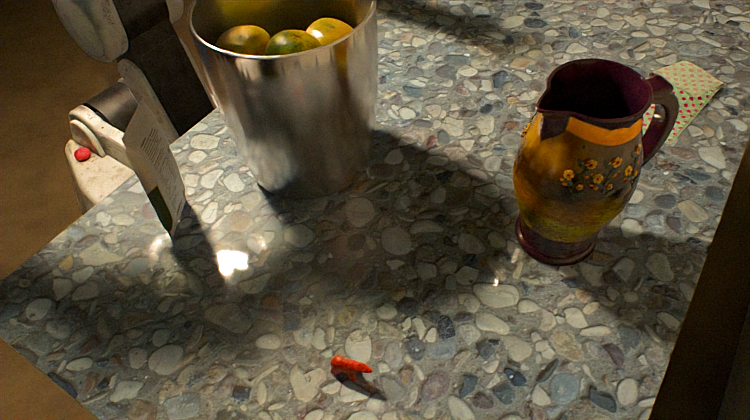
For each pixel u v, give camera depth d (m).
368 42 0.676
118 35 1.101
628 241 0.743
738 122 0.878
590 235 0.670
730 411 1.276
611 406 0.606
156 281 0.742
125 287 0.738
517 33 1.065
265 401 0.629
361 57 0.674
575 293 0.697
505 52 1.028
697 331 1.493
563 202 0.613
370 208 0.804
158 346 0.680
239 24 0.797
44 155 2.079
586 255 0.720
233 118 0.714
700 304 1.544
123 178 1.437
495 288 0.708
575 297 0.694
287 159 0.740
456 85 0.974
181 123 1.272
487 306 0.692
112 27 1.083
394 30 1.093
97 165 1.473
